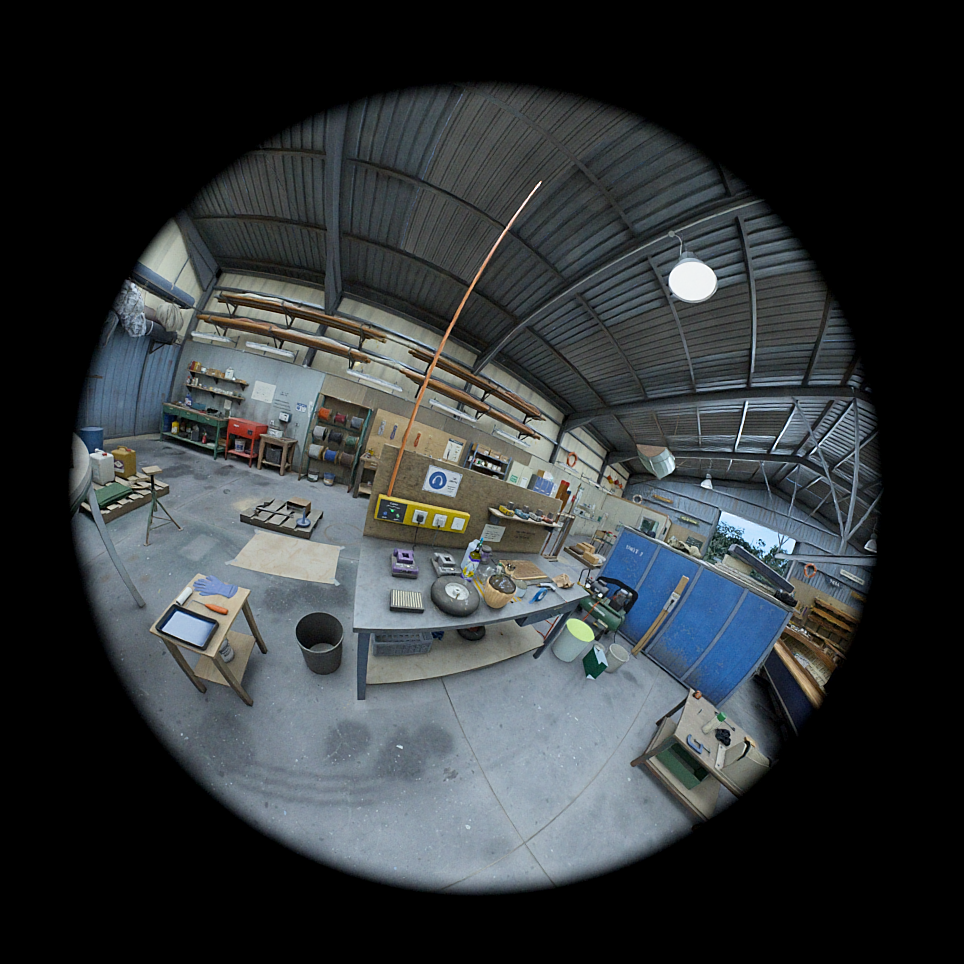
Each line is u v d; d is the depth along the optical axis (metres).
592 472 8.548
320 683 0.676
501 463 5.858
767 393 1.331
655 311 1.889
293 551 1.600
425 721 0.723
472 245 1.856
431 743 0.591
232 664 0.353
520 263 2.065
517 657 1.468
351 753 0.380
